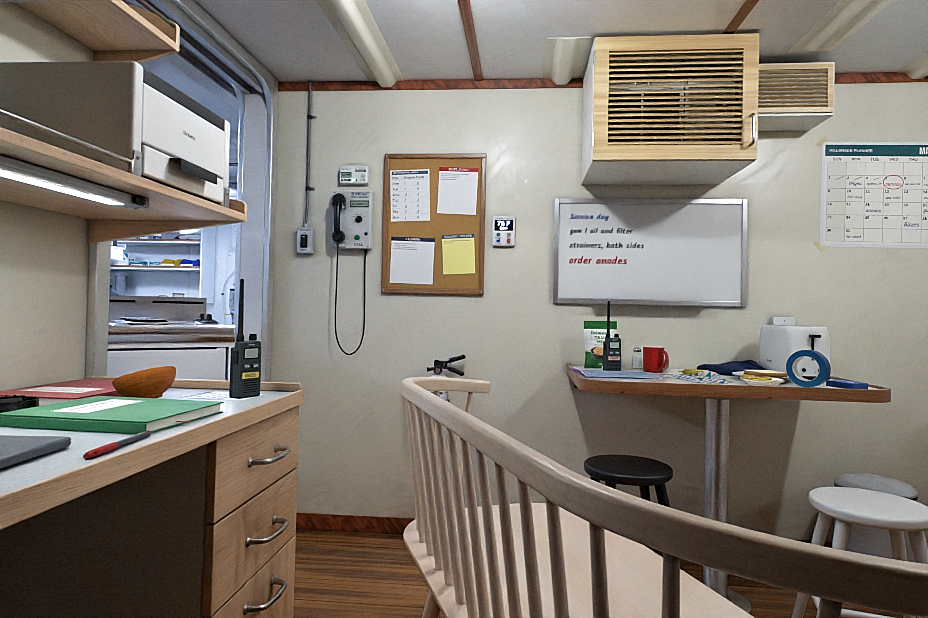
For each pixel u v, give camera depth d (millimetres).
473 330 2507
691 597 1065
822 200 2390
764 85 2232
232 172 4372
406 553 2320
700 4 1882
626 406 2444
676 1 1866
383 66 2360
